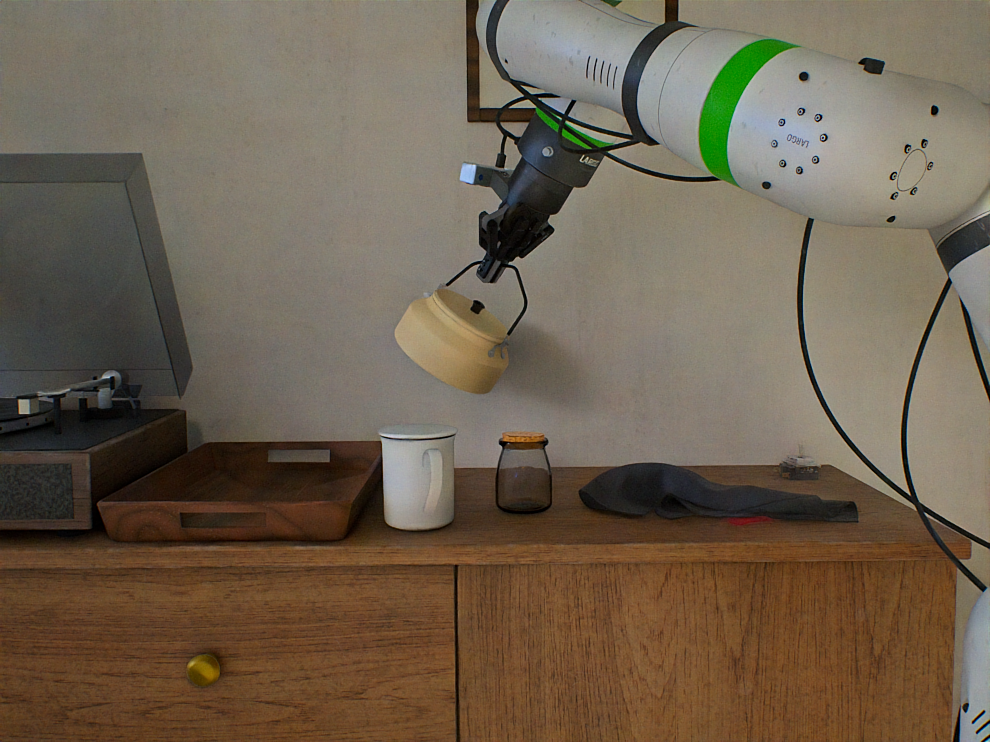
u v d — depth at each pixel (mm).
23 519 1067
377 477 1307
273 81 1442
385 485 1113
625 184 1459
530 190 1228
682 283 1472
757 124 791
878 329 1480
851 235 1468
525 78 1066
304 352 1476
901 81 765
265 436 1486
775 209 1464
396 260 1465
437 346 1246
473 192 1458
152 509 1051
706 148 846
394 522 1103
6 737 1070
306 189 1455
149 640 1062
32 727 1069
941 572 1063
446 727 1073
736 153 816
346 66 1441
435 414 1485
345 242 1462
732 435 1492
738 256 1469
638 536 1073
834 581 1063
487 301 1472
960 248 865
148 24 1433
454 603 1063
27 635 1061
